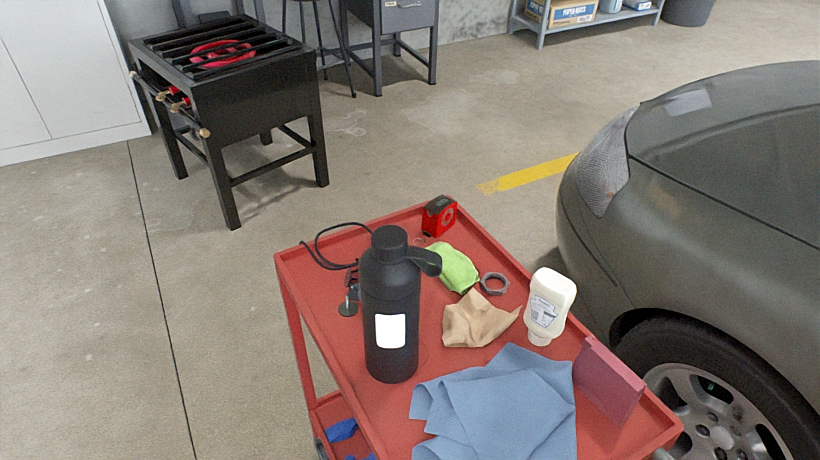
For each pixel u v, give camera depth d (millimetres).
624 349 1431
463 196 2555
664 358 1307
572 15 3969
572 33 4276
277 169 2696
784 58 3972
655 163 1364
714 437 1304
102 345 1843
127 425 1619
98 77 2633
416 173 2696
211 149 2048
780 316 993
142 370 1769
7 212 2386
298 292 956
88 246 2227
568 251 1625
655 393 1422
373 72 3256
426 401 814
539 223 2410
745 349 1109
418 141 2937
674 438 773
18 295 2010
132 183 2576
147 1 2935
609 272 1403
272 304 2004
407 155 2824
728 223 1130
